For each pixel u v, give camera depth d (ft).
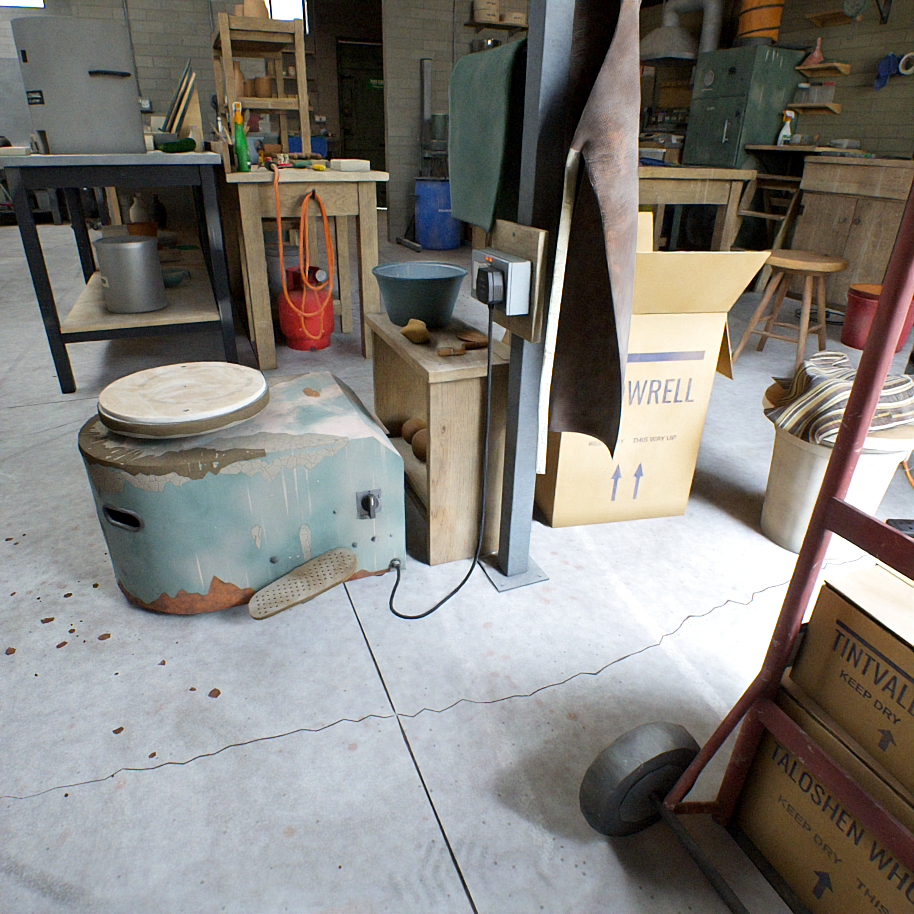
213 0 14.764
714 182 10.017
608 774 2.499
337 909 2.456
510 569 4.374
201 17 14.819
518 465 4.007
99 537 4.741
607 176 2.918
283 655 3.701
